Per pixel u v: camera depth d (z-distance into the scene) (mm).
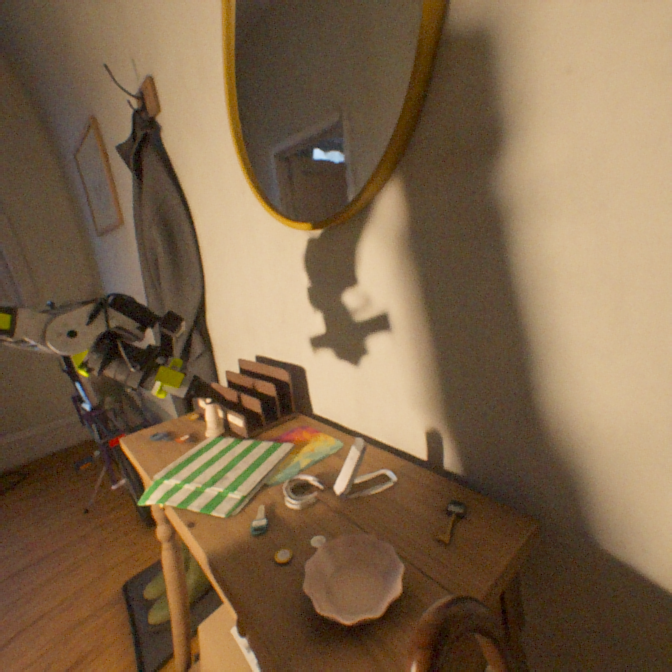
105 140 1726
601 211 404
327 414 873
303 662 366
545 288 458
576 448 473
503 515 511
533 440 512
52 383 2693
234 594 439
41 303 2618
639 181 382
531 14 425
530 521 497
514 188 460
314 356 862
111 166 1762
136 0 1120
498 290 502
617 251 401
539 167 436
